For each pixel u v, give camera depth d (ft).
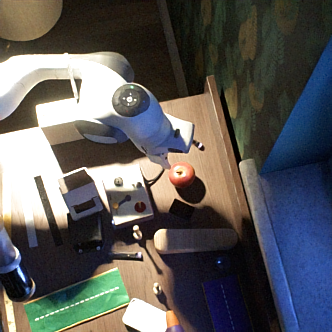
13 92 4.157
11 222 5.206
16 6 5.389
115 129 4.036
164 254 5.144
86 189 4.868
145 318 4.949
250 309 5.030
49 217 5.205
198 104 5.507
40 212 5.231
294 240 4.443
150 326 4.935
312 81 3.040
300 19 2.934
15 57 4.231
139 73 8.262
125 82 4.197
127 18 8.481
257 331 4.983
